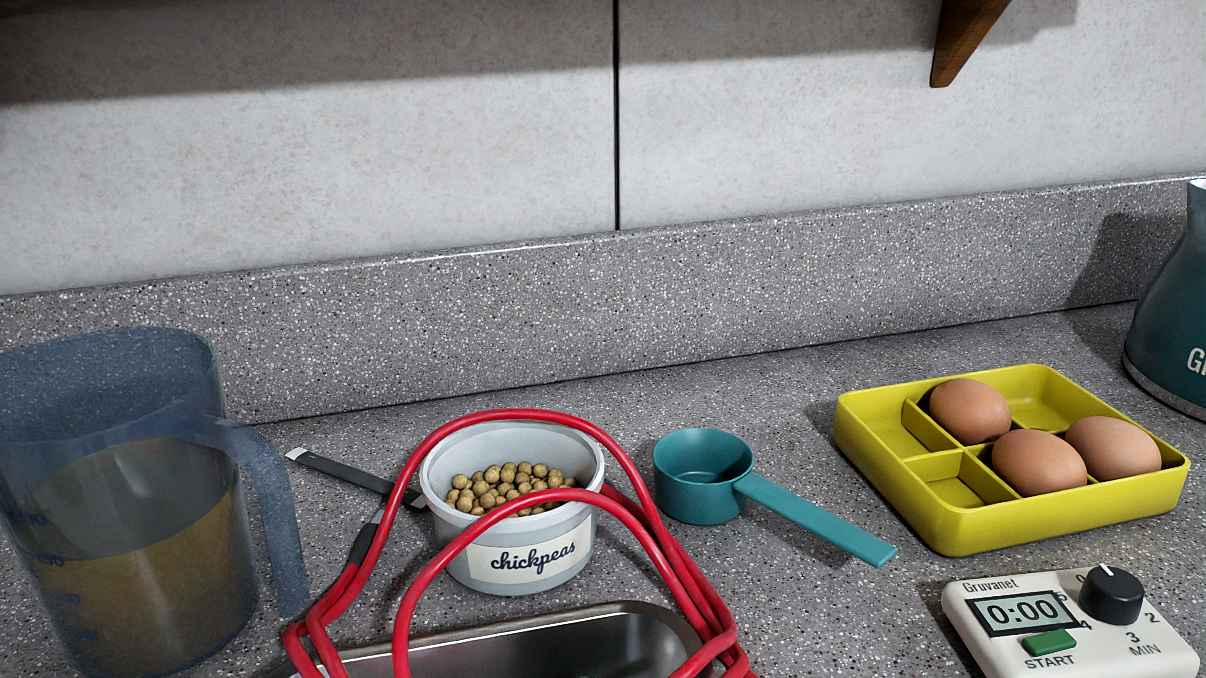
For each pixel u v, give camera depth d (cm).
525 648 36.2
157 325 54.2
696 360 65.7
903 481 47.9
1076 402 55.3
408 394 60.8
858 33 59.3
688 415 59.3
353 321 57.4
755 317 65.3
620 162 59.1
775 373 64.4
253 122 52.0
